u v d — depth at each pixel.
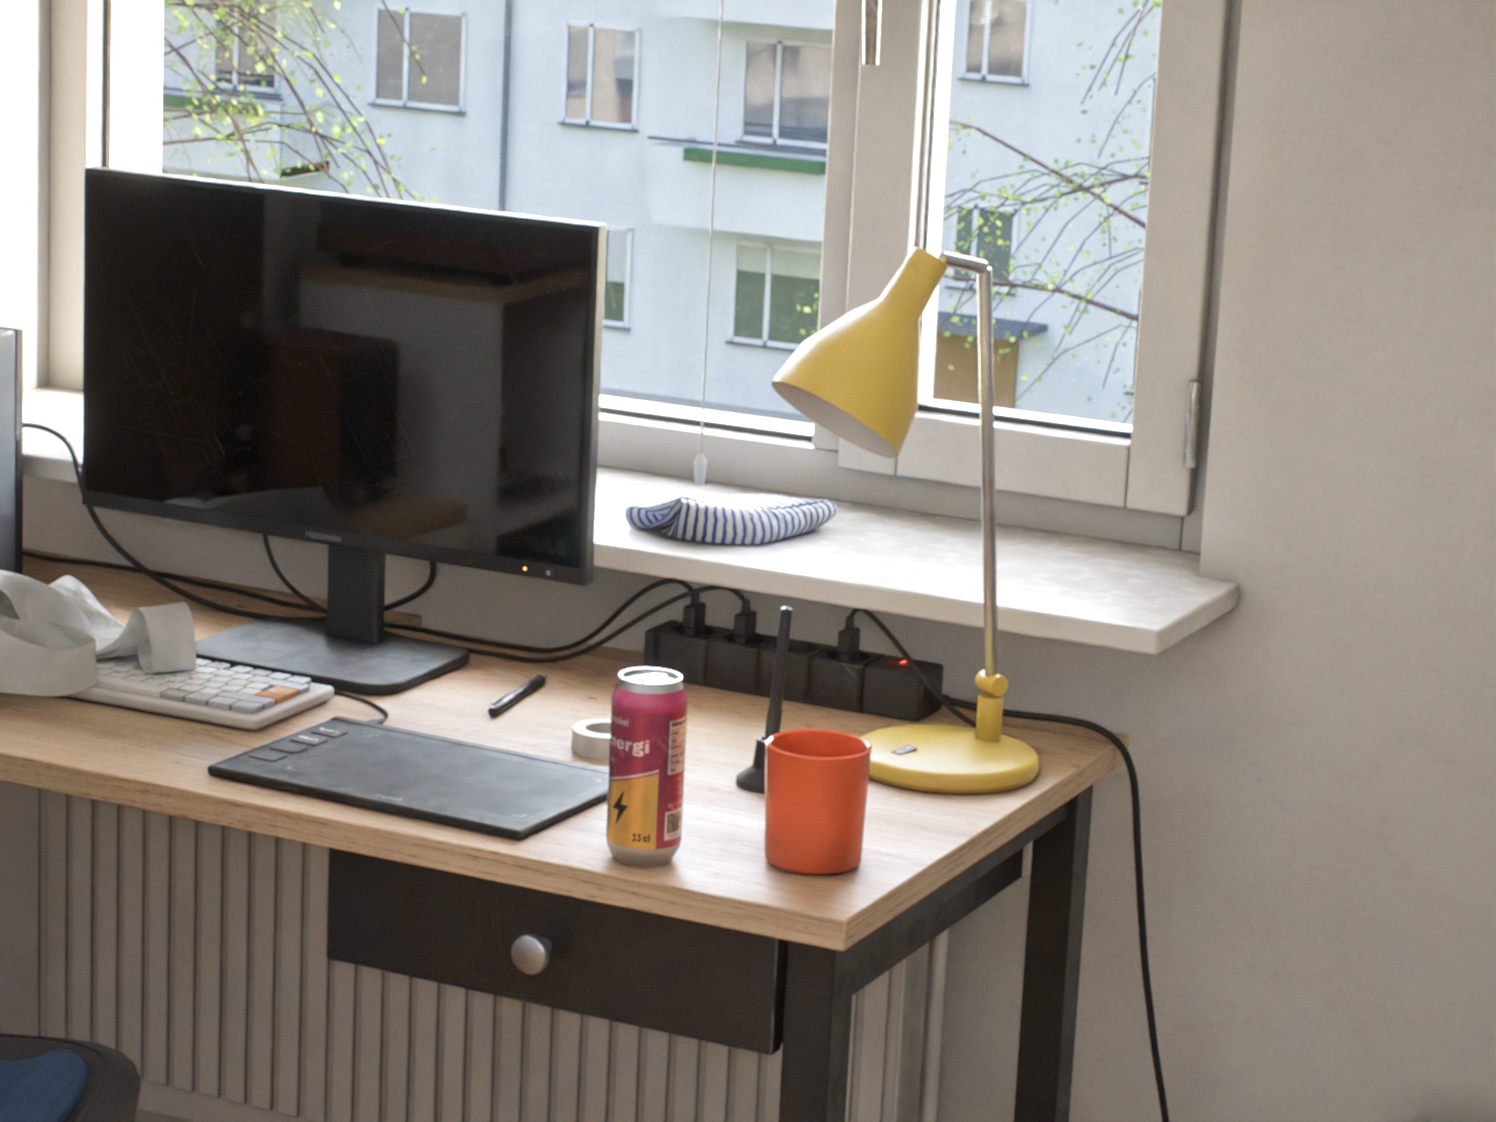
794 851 2.795
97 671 3.205
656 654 3.346
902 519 3.500
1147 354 3.379
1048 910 3.230
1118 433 3.436
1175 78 3.318
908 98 3.436
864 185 3.473
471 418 3.227
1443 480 3.207
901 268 2.970
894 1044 3.443
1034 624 3.164
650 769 2.777
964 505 3.513
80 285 3.919
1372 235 3.195
